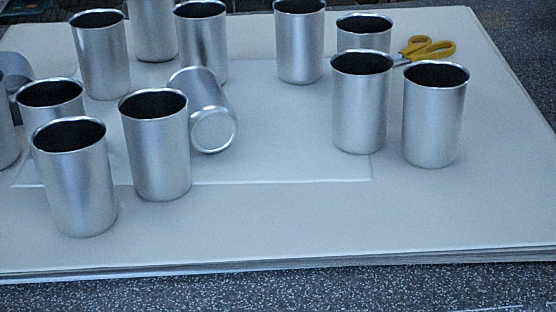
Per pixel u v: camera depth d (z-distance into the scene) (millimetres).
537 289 758
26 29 1326
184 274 791
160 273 788
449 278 775
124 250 801
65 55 1228
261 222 835
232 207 861
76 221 801
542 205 847
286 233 818
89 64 1054
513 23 1332
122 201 877
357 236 810
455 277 776
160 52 1178
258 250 794
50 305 758
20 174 931
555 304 742
